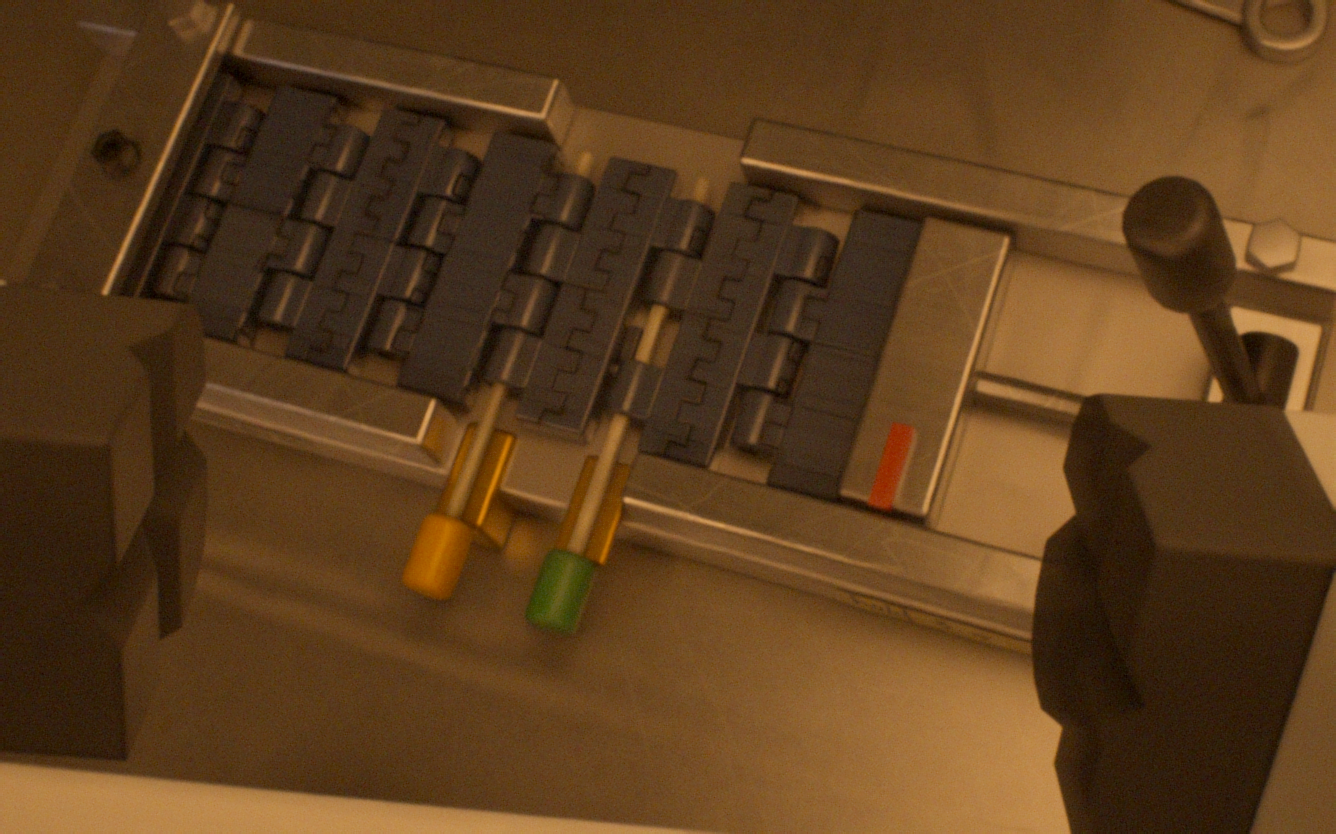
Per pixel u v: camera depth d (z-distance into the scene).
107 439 0.082
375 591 0.570
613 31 0.618
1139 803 0.091
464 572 0.566
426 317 0.562
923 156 0.536
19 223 0.641
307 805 0.051
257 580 0.579
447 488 0.551
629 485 0.521
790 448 0.525
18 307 0.092
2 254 0.639
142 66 0.593
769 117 0.596
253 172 0.591
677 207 0.557
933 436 0.510
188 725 0.568
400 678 0.559
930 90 0.587
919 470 0.508
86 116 0.626
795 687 0.534
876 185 0.536
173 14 0.590
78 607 0.086
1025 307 0.536
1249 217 0.553
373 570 0.572
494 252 0.564
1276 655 0.086
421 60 0.581
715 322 0.541
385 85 0.582
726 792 0.528
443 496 0.550
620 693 0.544
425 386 0.554
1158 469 0.089
